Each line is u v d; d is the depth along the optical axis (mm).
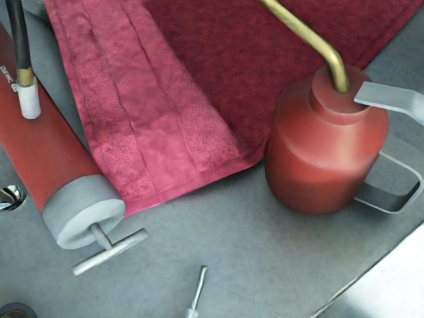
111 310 344
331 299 345
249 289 350
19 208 385
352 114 284
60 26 445
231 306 344
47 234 374
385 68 450
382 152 306
